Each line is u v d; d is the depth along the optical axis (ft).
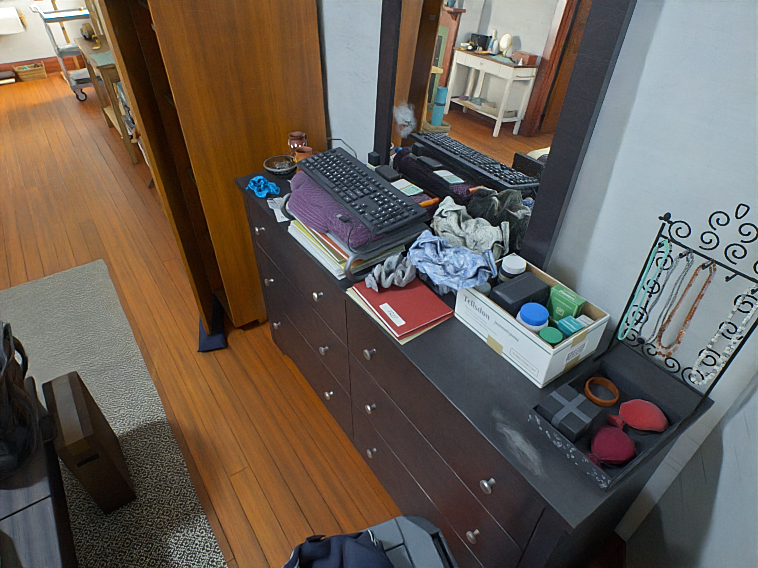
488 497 3.401
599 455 2.846
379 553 2.570
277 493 5.610
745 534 2.726
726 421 3.262
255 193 5.455
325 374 5.727
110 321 7.849
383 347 3.987
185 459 5.952
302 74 5.917
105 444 5.062
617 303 3.719
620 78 3.075
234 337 7.572
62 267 9.013
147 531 5.271
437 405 3.544
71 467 4.775
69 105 15.849
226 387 6.812
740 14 2.453
